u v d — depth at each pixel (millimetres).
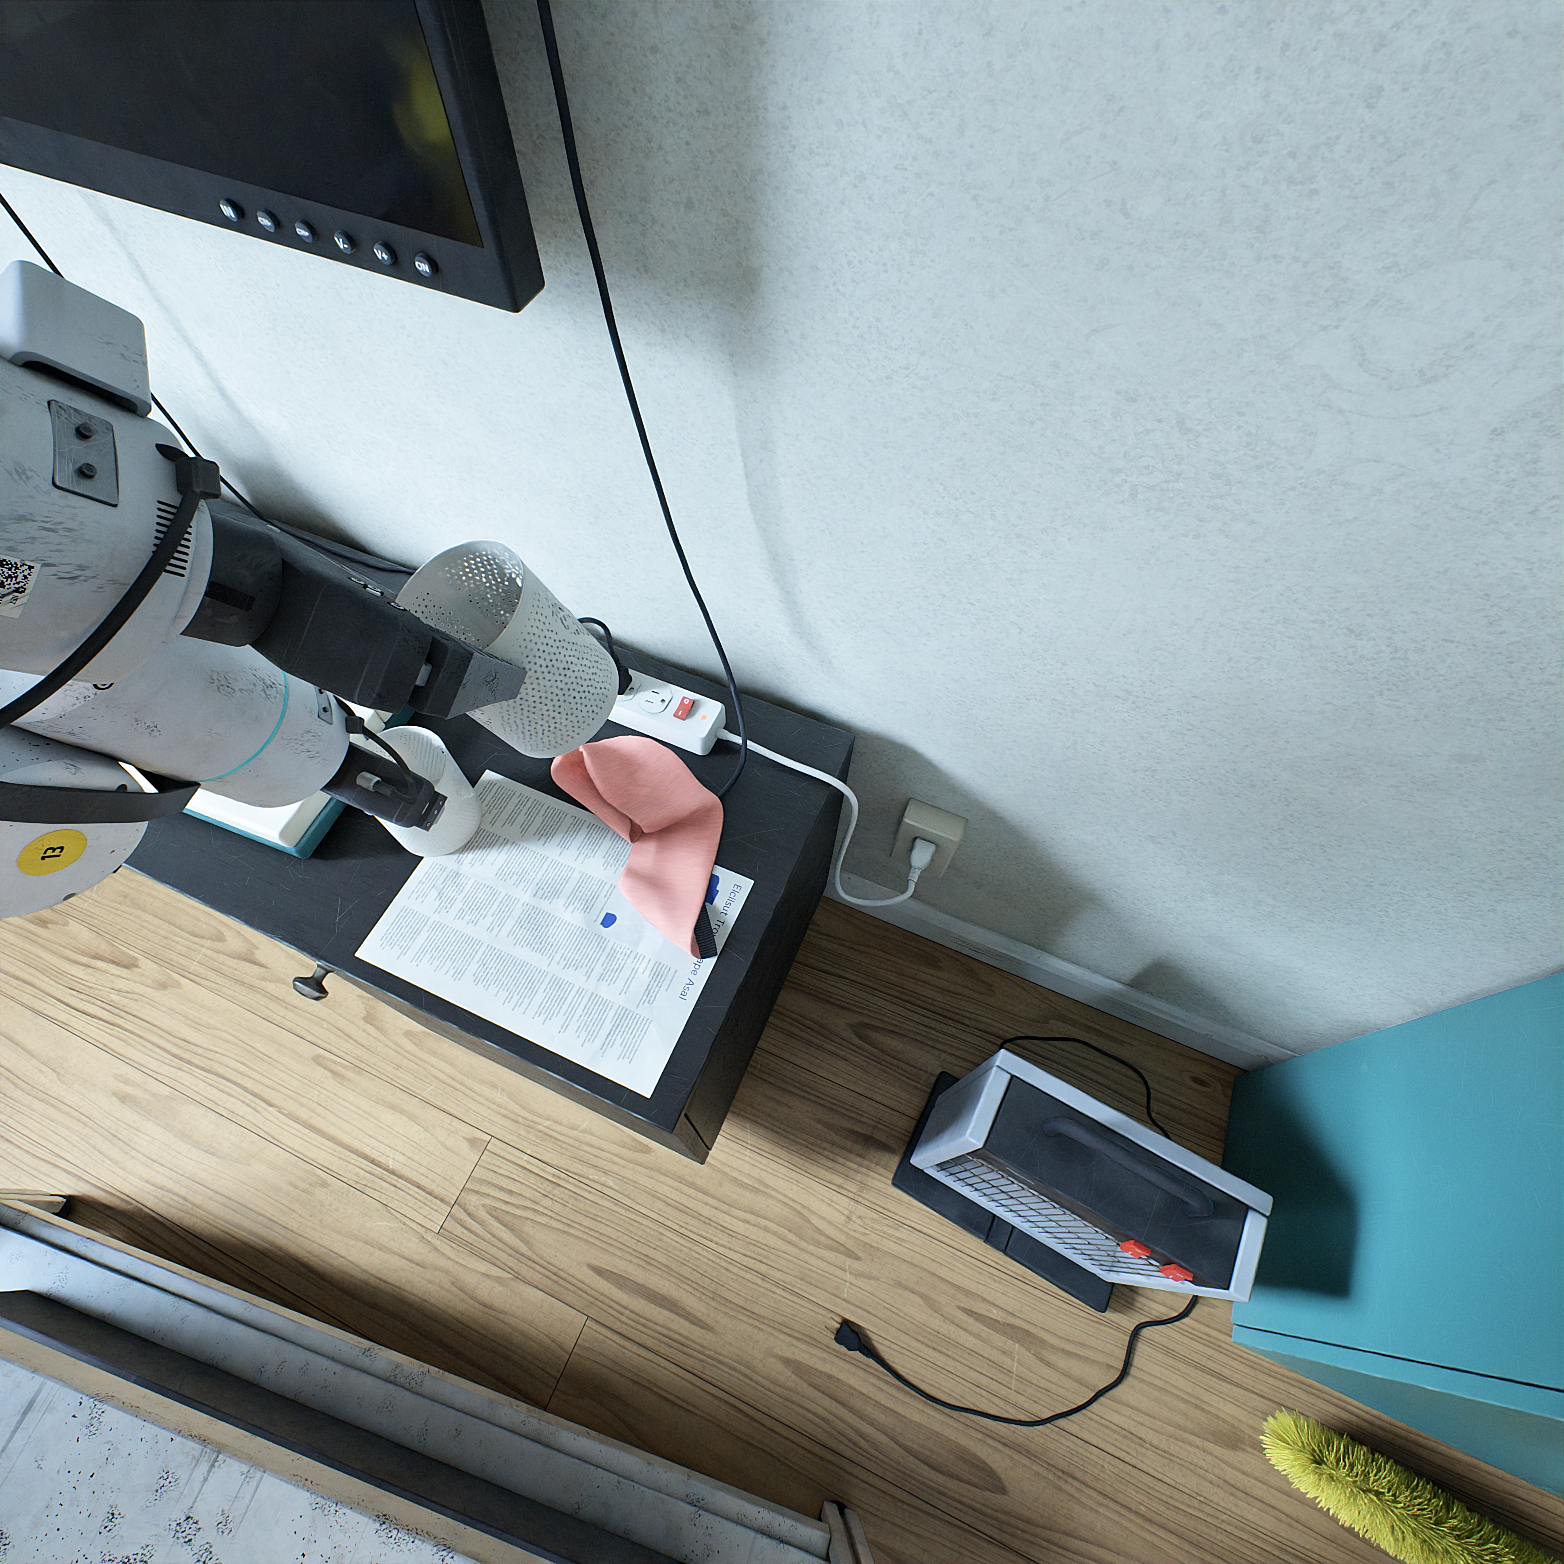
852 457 598
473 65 398
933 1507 935
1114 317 448
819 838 873
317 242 511
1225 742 678
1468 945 764
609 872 757
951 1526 927
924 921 1218
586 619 738
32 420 234
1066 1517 932
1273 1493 945
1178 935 970
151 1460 550
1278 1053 1106
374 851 764
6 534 229
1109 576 590
